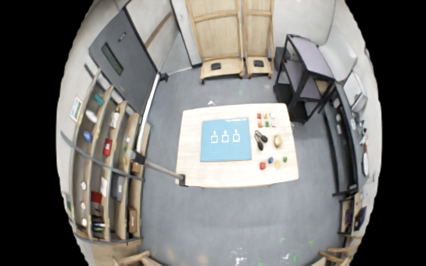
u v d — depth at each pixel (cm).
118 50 120.3
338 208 99.7
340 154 112.3
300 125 170.1
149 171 189.3
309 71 80.7
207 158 94.9
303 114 155.7
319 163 140.7
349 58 68.0
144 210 164.5
